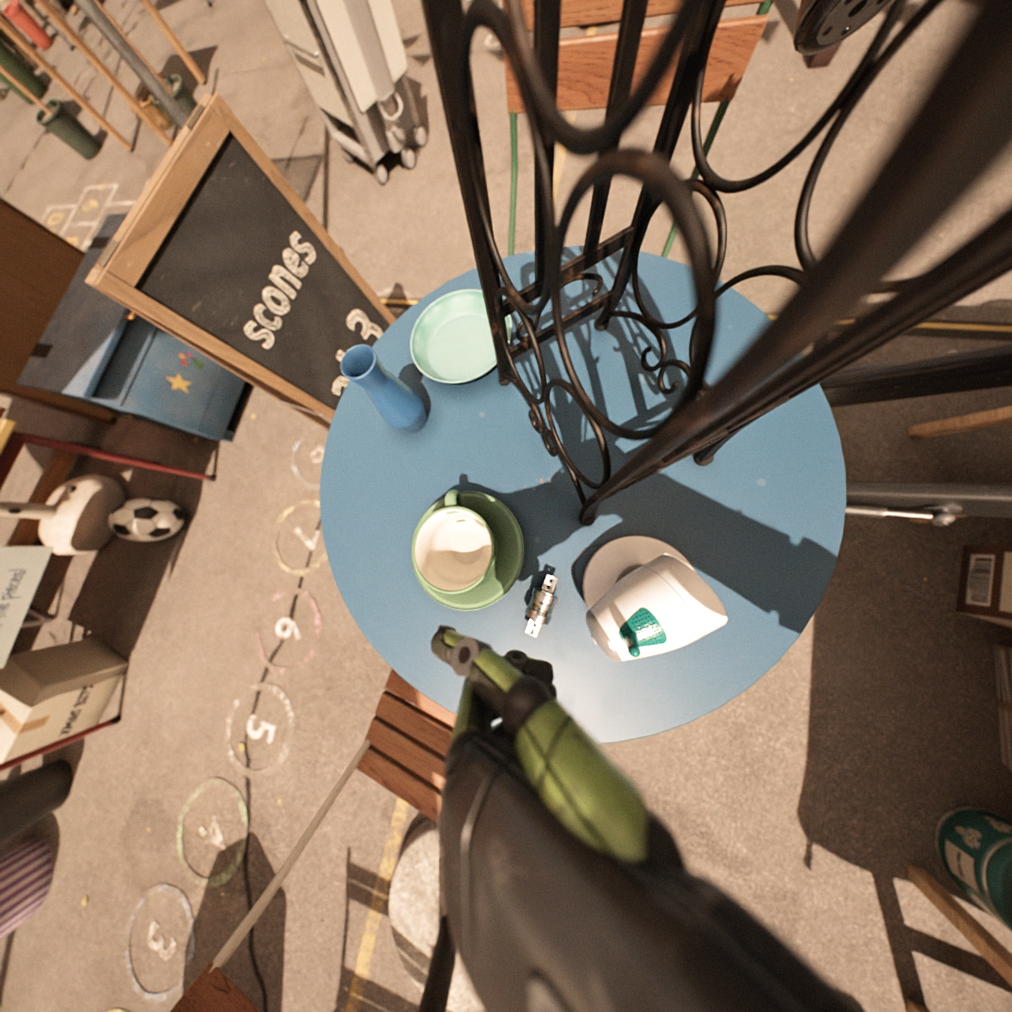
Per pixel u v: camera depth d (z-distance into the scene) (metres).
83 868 1.065
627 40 0.125
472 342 0.346
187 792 1.048
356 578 0.318
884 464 0.849
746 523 0.258
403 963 0.776
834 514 0.247
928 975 0.642
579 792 0.067
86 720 1.137
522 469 0.307
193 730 1.092
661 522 0.271
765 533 0.254
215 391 1.233
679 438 0.085
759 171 1.116
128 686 1.186
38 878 1.053
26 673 1.020
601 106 0.437
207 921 0.947
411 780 0.502
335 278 0.779
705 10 0.127
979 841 0.629
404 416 0.297
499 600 0.285
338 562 0.326
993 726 0.700
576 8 0.369
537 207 0.169
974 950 0.637
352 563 0.323
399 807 0.907
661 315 0.313
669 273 0.321
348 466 0.350
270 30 2.064
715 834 0.756
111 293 0.478
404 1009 0.805
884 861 0.690
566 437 0.305
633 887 0.054
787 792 0.746
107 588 1.311
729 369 0.057
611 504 0.283
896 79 1.086
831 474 0.253
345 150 1.535
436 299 0.376
